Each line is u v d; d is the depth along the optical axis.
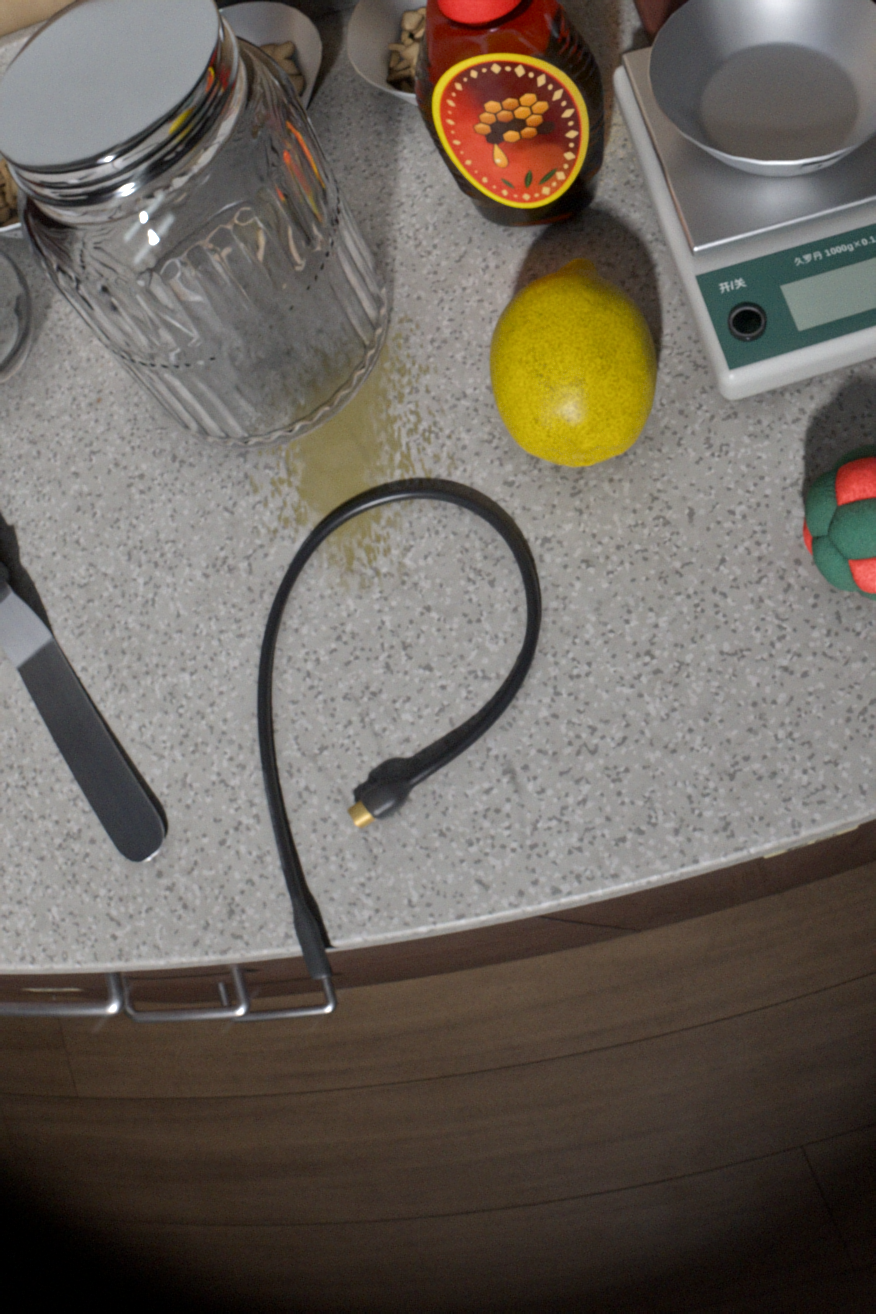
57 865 0.377
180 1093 0.871
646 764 0.427
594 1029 0.976
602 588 0.477
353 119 0.653
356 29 0.658
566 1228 0.811
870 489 0.445
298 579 0.477
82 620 0.457
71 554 0.478
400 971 0.789
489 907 0.386
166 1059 0.898
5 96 0.394
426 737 0.433
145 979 0.566
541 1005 0.993
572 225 0.600
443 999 0.991
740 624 0.466
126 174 0.380
